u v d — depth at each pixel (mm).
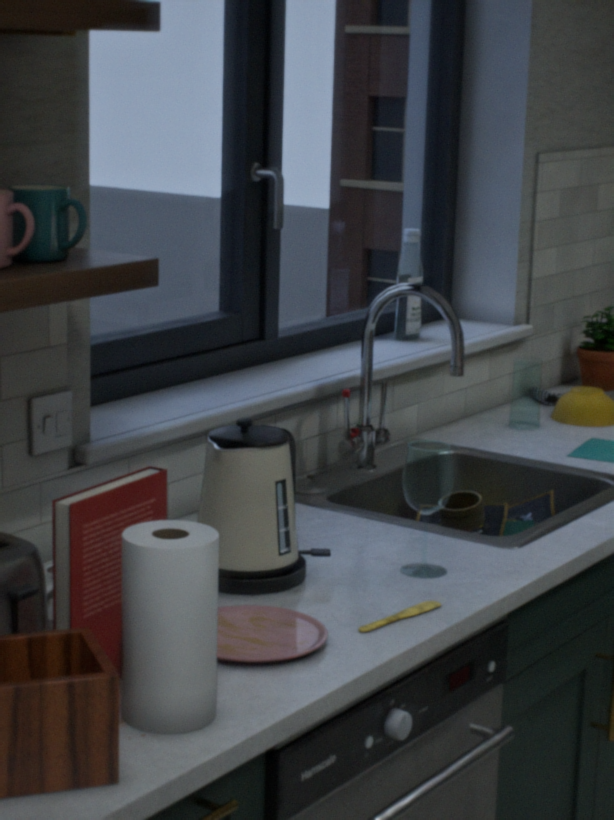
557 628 2689
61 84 2382
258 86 3056
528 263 3693
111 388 2821
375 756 2211
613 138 3965
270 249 3144
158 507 2085
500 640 2476
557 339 3858
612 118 3944
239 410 2813
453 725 2398
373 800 2233
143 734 1907
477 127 3648
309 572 2496
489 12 3584
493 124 3624
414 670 2280
